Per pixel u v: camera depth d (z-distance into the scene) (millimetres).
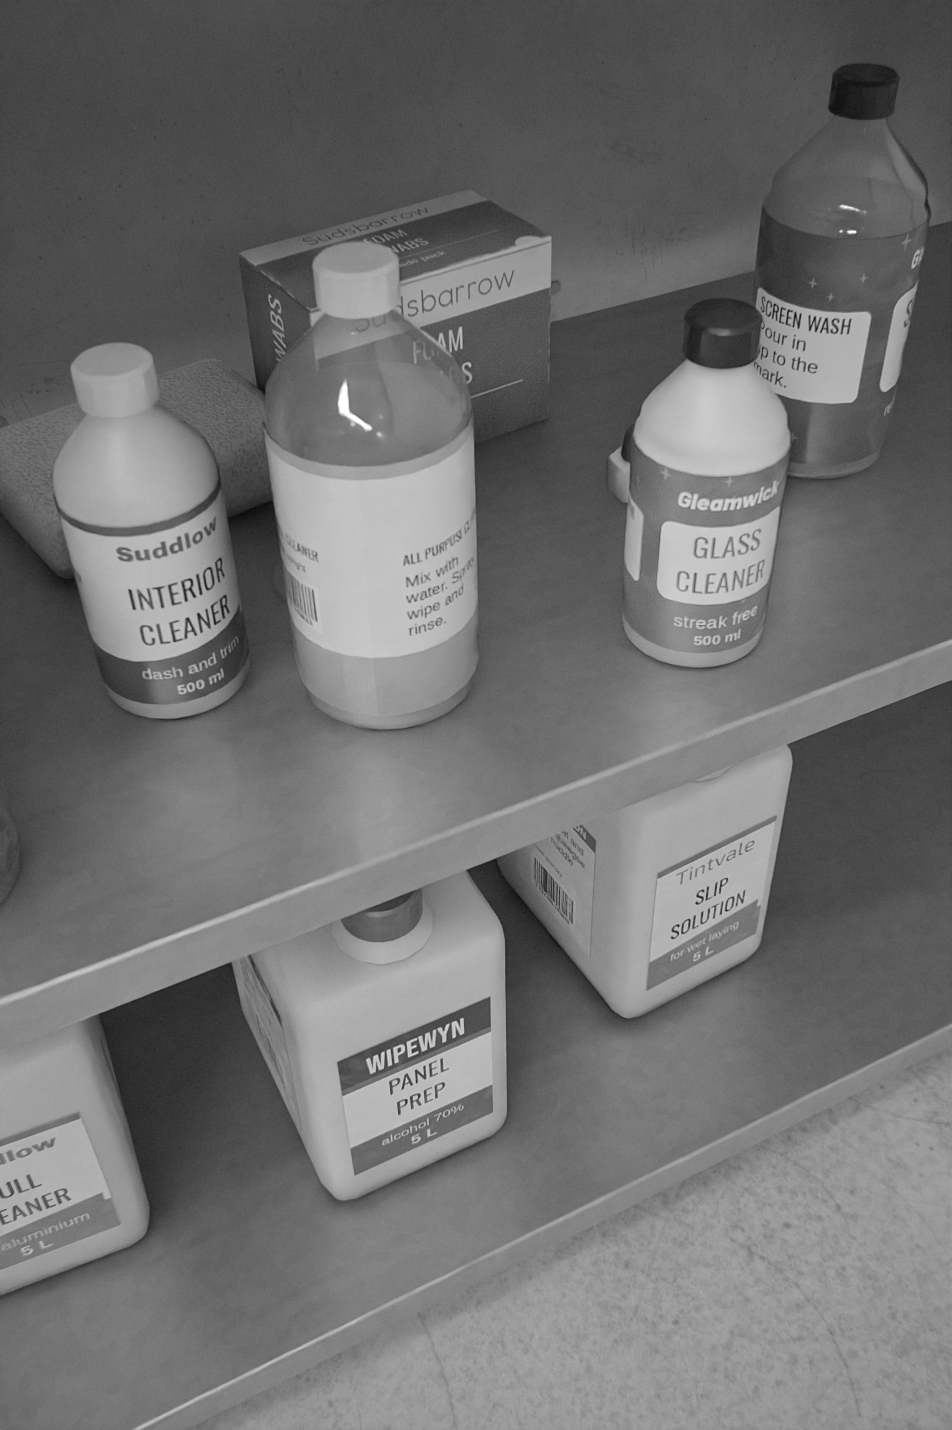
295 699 687
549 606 739
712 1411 928
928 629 718
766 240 760
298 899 597
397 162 944
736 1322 972
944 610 730
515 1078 985
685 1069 988
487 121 956
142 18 817
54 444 768
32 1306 868
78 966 565
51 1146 789
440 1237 897
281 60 868
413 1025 816
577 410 894
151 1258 890
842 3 1029
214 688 673
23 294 881
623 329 977
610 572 761
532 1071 989
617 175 1029
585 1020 1021
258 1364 839
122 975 574
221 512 633
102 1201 841
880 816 1170
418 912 787
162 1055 1006
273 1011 847
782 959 1059
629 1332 969
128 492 593
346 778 644
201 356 962
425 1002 808
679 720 669
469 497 614
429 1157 916
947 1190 1044
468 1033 847
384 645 630
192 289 931
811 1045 1001
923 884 1113
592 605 739
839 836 1154
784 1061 991
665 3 964
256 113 881
